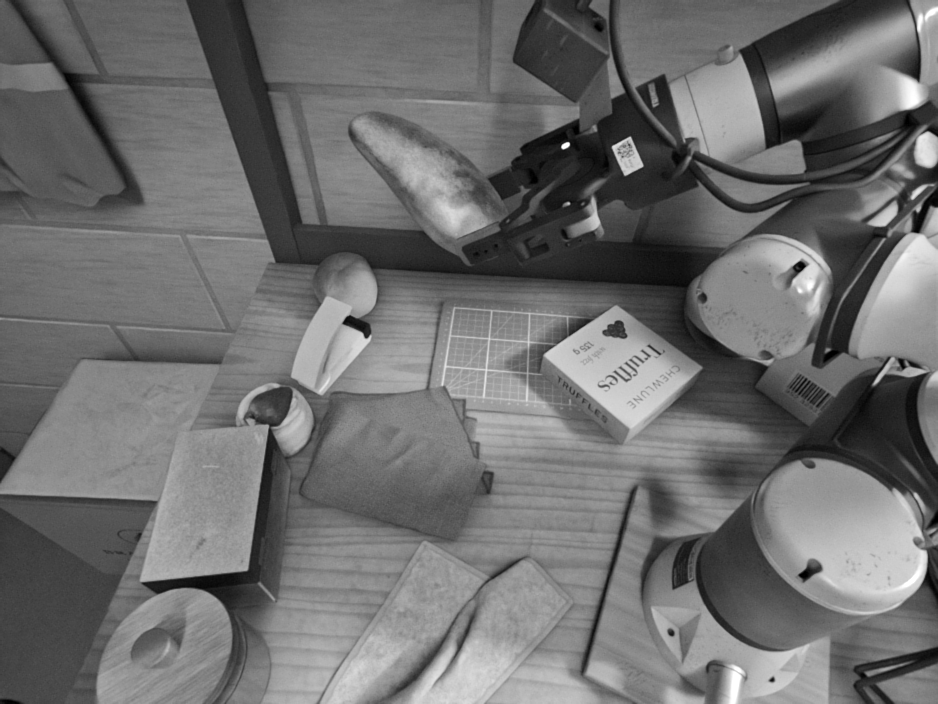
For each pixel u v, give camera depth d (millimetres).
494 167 695
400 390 639
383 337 691
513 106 633
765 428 612
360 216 771
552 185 364
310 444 591
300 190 744
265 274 763
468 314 714
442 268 767
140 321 988
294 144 691
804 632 339
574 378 604
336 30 583
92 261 879
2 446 1432
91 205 721
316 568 508
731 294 274
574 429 608
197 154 712
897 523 315
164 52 614
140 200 777
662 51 575
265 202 701
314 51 601
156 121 680
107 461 817
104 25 596
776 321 262
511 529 534
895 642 474
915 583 295
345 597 492
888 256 242
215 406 621
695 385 649
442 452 562
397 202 748
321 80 626
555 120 642
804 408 604
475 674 442
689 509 535
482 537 528
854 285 247
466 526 535
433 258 754
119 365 933
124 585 496
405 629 473
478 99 632
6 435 1382
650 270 742
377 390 638
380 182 725
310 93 641
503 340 686
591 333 648
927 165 302
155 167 733
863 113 296
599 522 539
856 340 253
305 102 648
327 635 472
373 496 531
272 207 706
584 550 522
